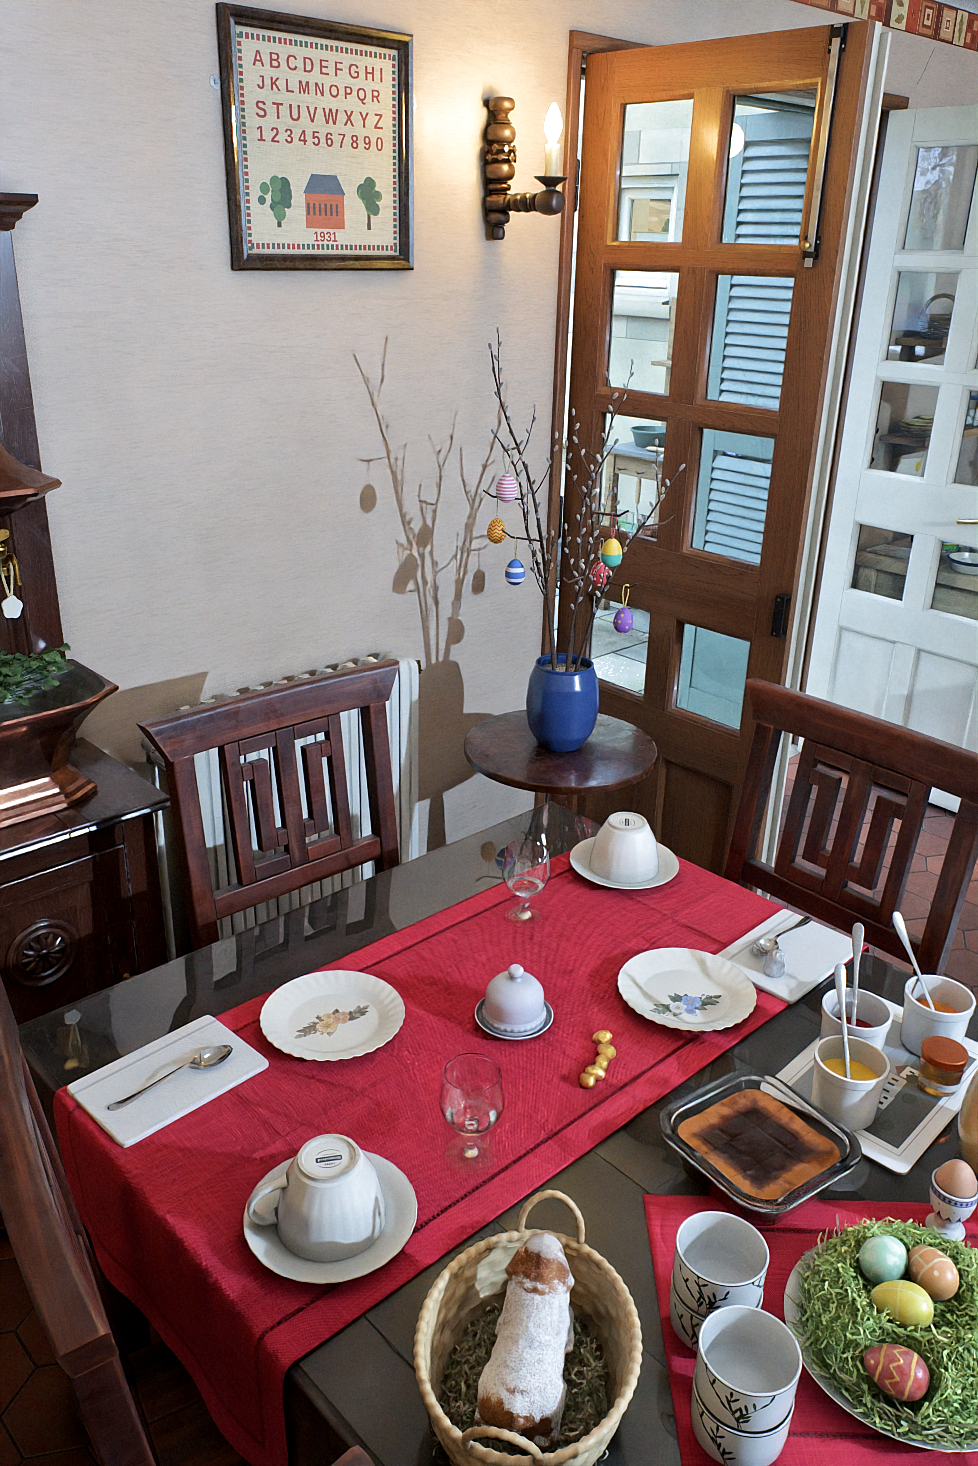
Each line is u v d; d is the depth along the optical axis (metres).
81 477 2.114
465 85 2.429
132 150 1.999
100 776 2.113
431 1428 1.056
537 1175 1.335
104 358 2.076
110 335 2.071
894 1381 1.027
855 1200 1.322
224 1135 1.383
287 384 2.353
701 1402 1.012
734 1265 1.148
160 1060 1.495
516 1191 1.311
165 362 2.158
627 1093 1.468
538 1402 0.989
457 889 1.937
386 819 2.130
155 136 2.019
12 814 1.929
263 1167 1.337
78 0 1.868
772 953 1.690
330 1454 1.085
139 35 1.949
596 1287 1.121
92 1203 1.429
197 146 2.075
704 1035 1.580
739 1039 1.573
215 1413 1.258
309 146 2.220
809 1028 1.614
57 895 1.986
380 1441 1.044
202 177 2.099
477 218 2.557
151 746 2.260
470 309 2.622
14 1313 2.020
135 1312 1.754
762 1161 1.299
